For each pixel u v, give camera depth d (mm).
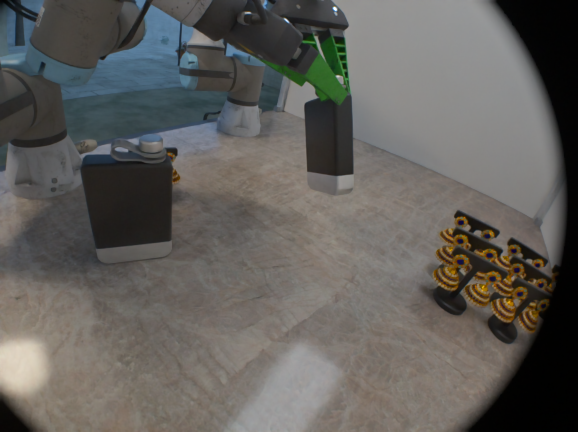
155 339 267
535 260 364
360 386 257
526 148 633
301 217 487
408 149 841
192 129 752
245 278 352
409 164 820
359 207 551
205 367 253
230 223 440
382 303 353
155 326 278
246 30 239
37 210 387
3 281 280
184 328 283
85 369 229
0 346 222
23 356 222
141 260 348
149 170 279
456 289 359
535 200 653
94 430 190
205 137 720
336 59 366
